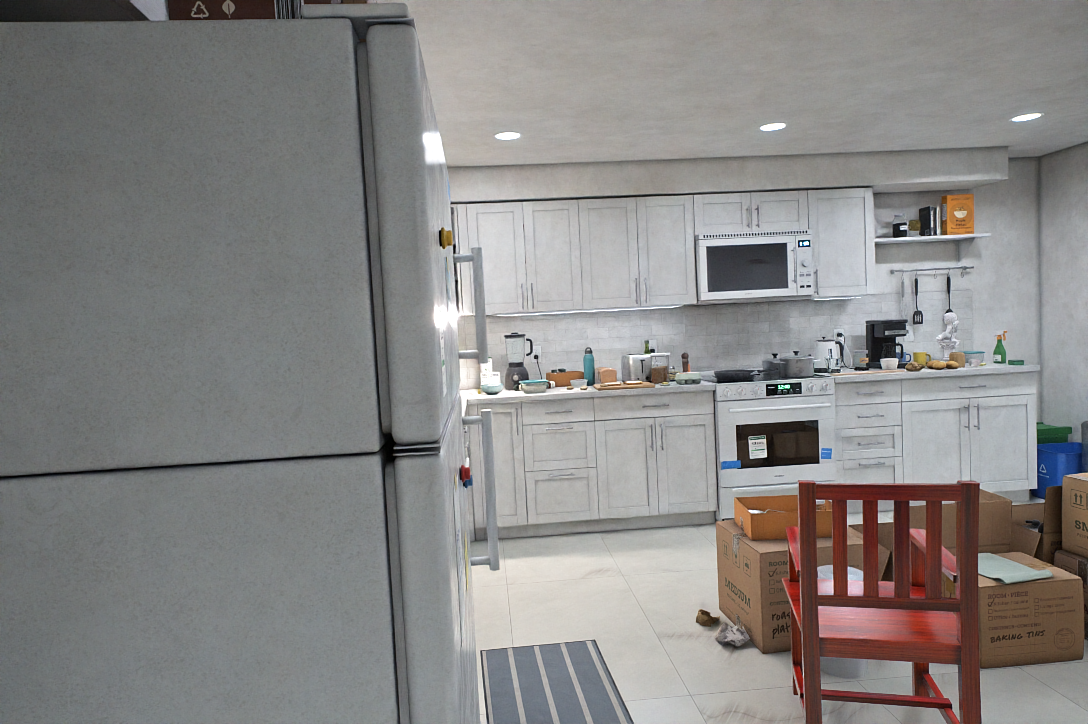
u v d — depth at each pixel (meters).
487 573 3.910
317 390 0.777
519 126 3.663
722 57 2.832
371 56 0.764
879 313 5.170
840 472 4.594
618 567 3.898
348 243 0.771
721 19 2.467
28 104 0.739
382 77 0.764
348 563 0.790
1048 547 3.001
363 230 0.773
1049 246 5.154
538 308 4.657
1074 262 4.949
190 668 0.783
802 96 3.409
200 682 0.785
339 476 0.784
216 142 0.755
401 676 0.814
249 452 0.775
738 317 5.092
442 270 1.017
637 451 4.493
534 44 2.598
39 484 0.760
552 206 4.627
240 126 0.756
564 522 4.545
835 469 4.545
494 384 4.611
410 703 0.809
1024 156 5.168
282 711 0.794
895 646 2.030
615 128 3.798
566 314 4.996
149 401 0.764
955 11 2.515
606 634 3.081
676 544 4.239
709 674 2.697
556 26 2.451
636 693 2.587
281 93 0.757
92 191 0.748
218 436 0.772
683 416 4.495
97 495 0.765
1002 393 4.648
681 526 4.595
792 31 2.608
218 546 0.778
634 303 4.704
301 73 0.757
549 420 4.431
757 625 2.865
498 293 4.640
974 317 5.237
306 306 0.771
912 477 4.642
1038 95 3.623
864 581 2.036
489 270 4.627
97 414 0.761
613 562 3.982
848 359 5.171
